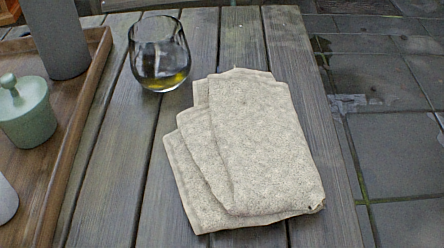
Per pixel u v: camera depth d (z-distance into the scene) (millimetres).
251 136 410
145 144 454
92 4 1402
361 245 342
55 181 377
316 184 361
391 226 1136
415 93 1608
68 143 421
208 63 570
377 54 1847
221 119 431
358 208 1197
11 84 401
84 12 2368
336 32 2004
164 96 518
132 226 372
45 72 570
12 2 2393
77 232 366
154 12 707
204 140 419
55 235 363
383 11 2190
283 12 680
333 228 358
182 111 494
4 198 353
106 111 503
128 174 421
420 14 2167
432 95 1592
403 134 1426
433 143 1381
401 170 1297
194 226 351
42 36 486
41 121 432
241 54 583
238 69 468
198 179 391
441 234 1092
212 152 406
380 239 1107
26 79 446
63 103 509
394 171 1297
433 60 1794
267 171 373
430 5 2267
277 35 620
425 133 1423
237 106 442
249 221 358
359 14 2157
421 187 1235
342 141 1418
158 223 373
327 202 381
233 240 356
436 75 1700
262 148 397
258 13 681
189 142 418
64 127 472
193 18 678
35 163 428
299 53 579
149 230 367
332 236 352
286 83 525
